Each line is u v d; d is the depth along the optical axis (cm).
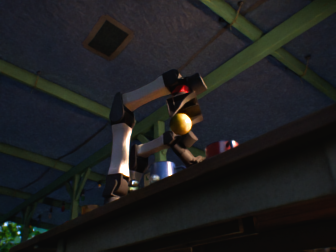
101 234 101.4
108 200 114.6
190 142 149.3
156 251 135.2
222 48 298.3
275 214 105.0
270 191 58.5
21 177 573.9
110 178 117.5
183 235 117.2
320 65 312.6
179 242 118.0
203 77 329.4
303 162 55.0
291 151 56.8
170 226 77.2
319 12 234.3
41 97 380.9
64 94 365.2
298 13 247.8
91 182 586.7
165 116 353.1
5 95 377.8
